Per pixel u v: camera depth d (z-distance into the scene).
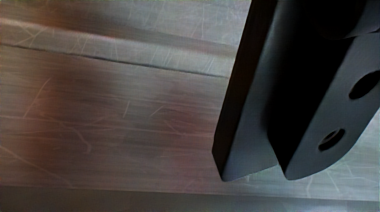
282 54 0.061
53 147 0.126
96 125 0.150
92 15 0.303
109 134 0.145
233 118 0.071
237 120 0.069
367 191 0.147
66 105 0.163
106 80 0.210
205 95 0.225
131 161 0.129
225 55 0.281
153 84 0.223
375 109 0.069
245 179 0.134
